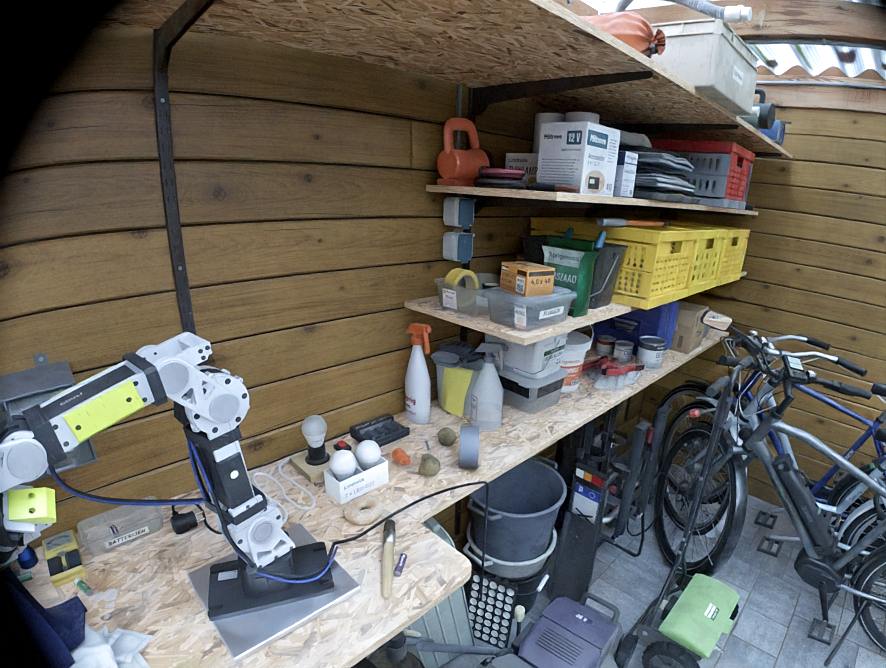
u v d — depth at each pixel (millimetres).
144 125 765
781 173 2245
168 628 686
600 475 1719
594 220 1823
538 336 1111
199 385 572
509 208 1581
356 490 1048
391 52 952
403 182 1236
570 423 1460
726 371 2700
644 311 2027
